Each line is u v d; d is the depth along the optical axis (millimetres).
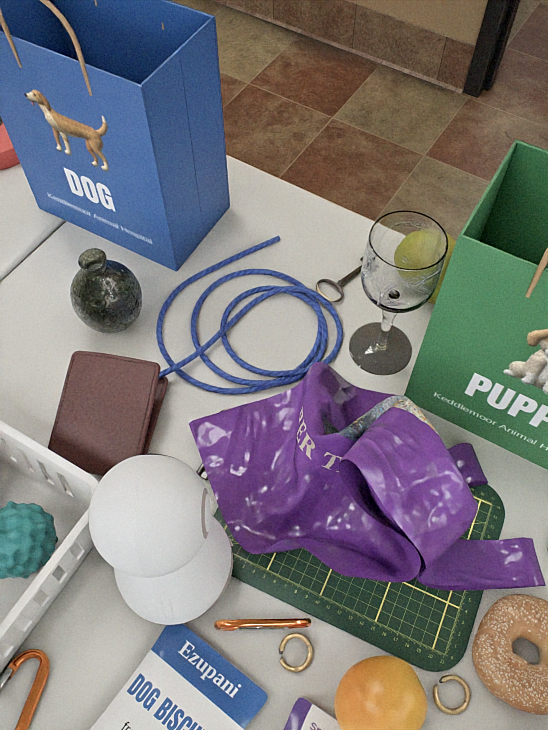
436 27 1980
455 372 591
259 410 654
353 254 771
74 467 547
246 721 512
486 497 615
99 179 691
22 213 804
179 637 544
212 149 708
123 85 562
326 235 786
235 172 841
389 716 467
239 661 545
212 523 538
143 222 712
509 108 2038
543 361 520
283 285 747
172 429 654
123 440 619
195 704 512
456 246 476
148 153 616
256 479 620
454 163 1912
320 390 621
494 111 2031
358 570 497
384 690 474
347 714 479
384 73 2127
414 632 554
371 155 1929
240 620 518
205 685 521
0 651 547
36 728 519
